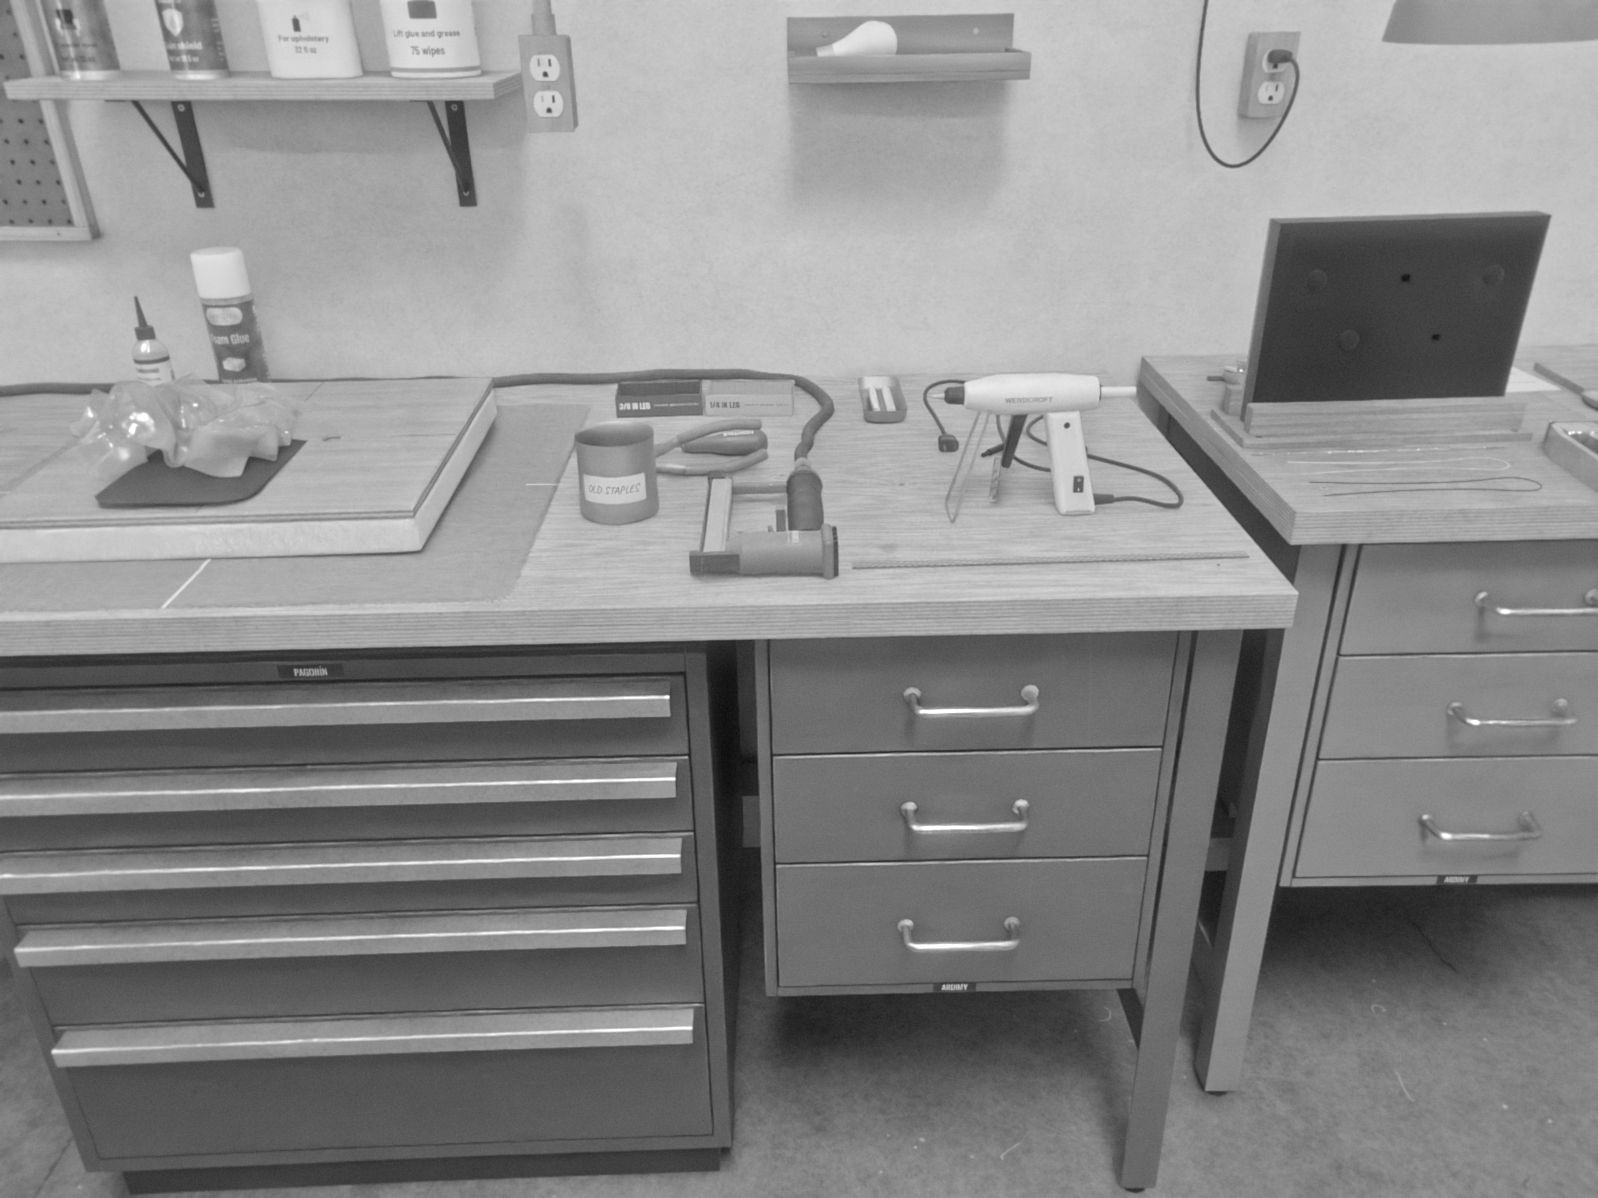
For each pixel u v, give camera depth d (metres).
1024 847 1.358
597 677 1.278
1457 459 1.442
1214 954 1.685
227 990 1.450
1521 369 1.758
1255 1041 1.841
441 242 1.774
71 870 1.339
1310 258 1.426
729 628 1.189
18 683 1.267
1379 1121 1.715
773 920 1.401
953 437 1.558
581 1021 1.466
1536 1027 1.866
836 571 1.219
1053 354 1.866
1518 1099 1.749
